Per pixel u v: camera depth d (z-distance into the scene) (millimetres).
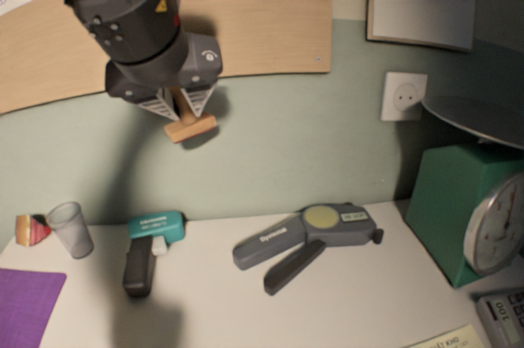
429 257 380
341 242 414
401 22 341
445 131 458
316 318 311
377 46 372
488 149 298
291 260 369
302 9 329
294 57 361
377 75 395
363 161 471
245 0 317
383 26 343
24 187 422
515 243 305
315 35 348
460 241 308
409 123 442
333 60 379
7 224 460
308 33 346
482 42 373
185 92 247
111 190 447
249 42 345
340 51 373
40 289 324
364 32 360
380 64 387
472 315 273
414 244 410
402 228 447
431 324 278
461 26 344
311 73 386
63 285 341
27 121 363
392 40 356
